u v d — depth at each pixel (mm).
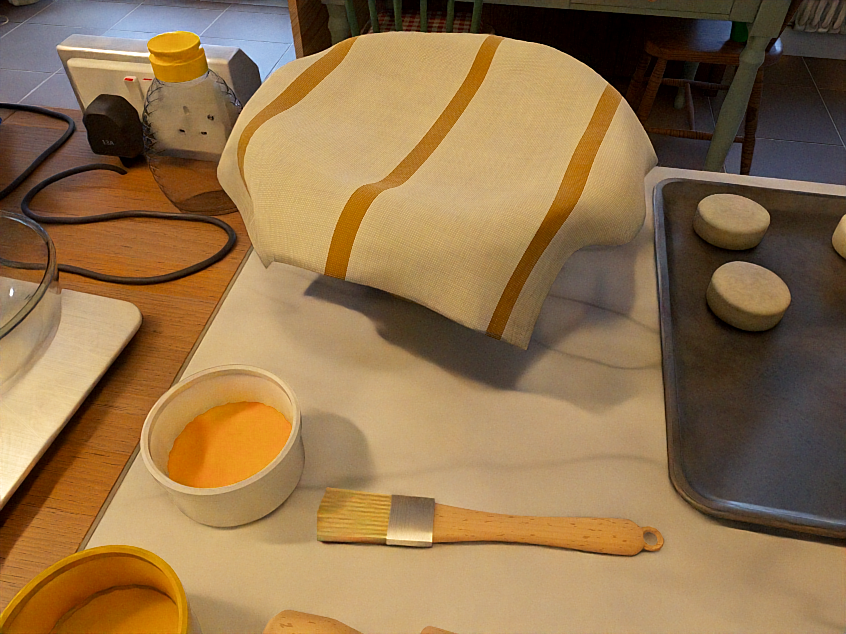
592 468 420
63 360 458
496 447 431
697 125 2485
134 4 3293
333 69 515
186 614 313
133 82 593
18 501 403
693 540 387
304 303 523
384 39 539
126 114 610
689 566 376
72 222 590
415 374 473
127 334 475
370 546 384
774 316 486
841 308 518
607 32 2547
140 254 564
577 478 415
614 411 451
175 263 556
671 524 394
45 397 436
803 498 404
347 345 492
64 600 340
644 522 395
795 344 491
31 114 728
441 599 363
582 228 407
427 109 499
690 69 2445
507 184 424
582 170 414
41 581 324
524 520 387
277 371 475
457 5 2573
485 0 1734
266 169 413
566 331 502
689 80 2334
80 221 590
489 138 470
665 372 457
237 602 362
